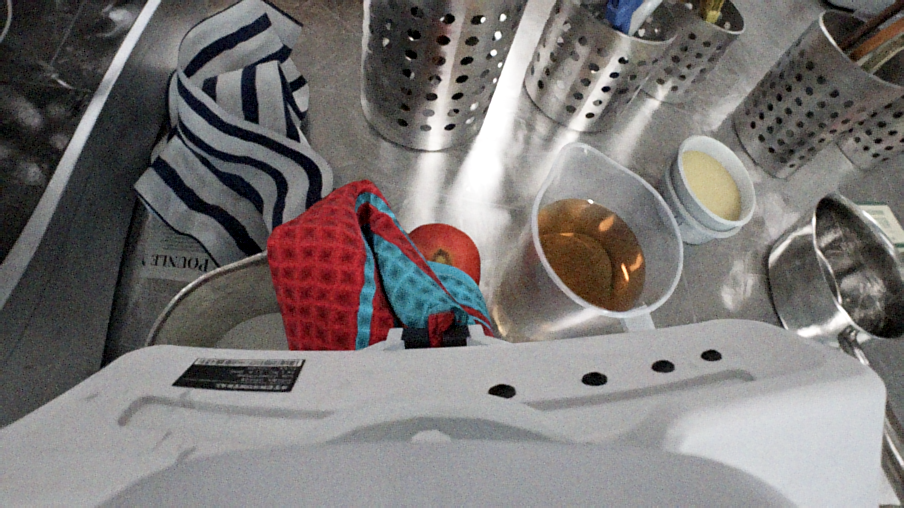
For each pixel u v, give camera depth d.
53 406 0.075
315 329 0.185
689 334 0.119
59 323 0.217
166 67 0.336
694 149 0.409
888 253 0.374
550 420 0.067
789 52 0.430
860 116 0.365
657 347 0.113
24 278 0.194
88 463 0.058
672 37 0.351
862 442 0.060
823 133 0.397
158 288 0.302
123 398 0.080
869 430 0.060
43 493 0.054
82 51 0.262
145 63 0.296
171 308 0.171
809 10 0.785
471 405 0.063
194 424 0.079
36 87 0.242
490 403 0.065
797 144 0.427
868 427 0.060
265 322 0.235
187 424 0.078
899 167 0.589
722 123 0.503
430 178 0.388
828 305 0.330
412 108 0.348
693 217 0.375
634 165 0.439
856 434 0.060
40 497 0.053
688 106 0.500
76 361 0.231
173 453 0.062
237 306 0.214
